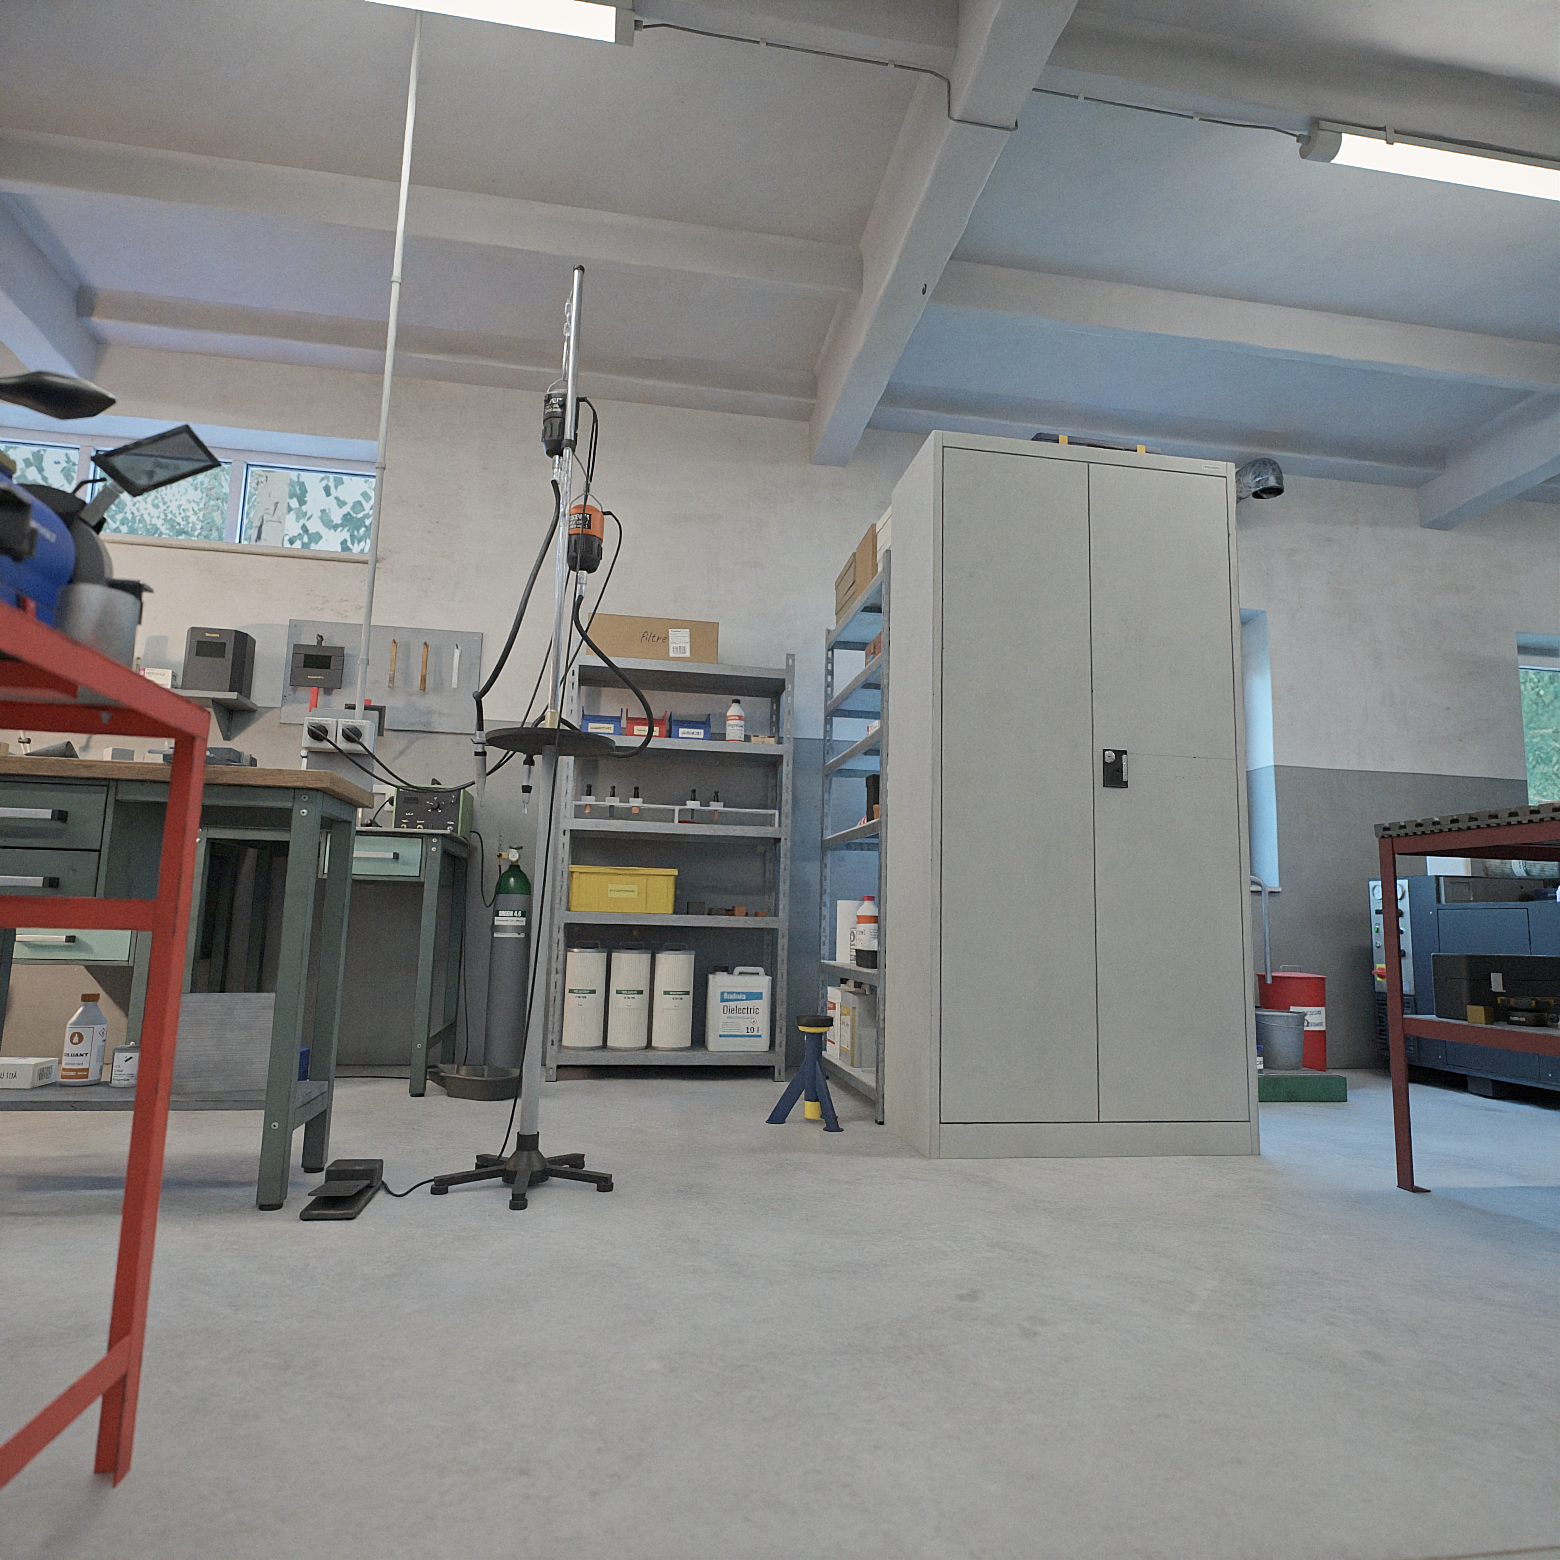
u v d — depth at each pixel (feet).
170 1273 5.239
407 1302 4.935
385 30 8.945
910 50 8.500
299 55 9.214
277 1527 3.109
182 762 3.710
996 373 13.966
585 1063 11.768
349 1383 4.071
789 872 12.461
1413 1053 13.293
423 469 13.637
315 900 12.692
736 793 13.778
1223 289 12.130
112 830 6.509
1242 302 12.347
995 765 8.838
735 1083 11.918
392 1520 3.160
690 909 12.425
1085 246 11.452
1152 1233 6.403
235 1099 6.581
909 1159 8.261
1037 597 9.119
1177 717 9.198
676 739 12.451
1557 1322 5.080
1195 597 9.392
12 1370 4.105
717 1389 4.105
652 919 12.115
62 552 3.416
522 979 12.477
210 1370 4.152
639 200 10.900
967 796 8.757
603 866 13.348
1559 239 11.182
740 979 12.400
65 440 13.534
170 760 6.476
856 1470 3.523
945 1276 5.510
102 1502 3.214
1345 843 15.253
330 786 6.690
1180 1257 5.942
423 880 10.737
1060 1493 3.414
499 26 8.882
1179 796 9.097
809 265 11.513
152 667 12.728
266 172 10.556
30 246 11.575
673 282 12.219
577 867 12.103
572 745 7.537
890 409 14.332
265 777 6.605
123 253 11.916
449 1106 10.008
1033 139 9.977
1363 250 11.420
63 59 9.310
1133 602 9.276
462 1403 3.930
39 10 8.824
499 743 7.536
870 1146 8.709
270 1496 3.272
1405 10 8.551
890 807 9.955
